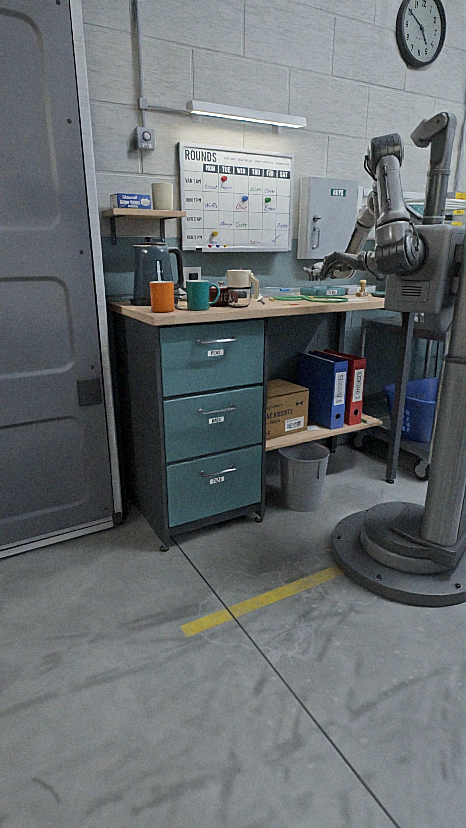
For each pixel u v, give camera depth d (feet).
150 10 5.648
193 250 6.705
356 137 7.491
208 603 5.084
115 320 6.259
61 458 5.799
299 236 7.429
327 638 4.622
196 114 6.185
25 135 4.731
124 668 4.295
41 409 5.492
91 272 5.359
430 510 5.173
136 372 5.818
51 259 5.120
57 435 5.699
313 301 6.243
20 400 5.351
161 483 5.638
